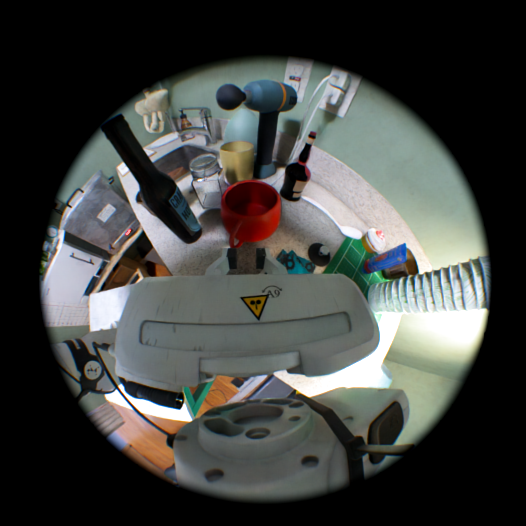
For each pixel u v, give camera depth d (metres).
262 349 0.058
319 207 0.265
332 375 0.193
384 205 0.208
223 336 0.060
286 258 0.192
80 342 0.070
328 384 0.188
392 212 0.202
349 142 0.157
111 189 0.257
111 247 0.408
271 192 0.193
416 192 0.126
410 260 0.198
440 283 0.080
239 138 0.197
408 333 0.396
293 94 0.087
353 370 0.198
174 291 0.070
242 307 0.070
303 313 0.072
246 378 0.865
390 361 0.720
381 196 0.199
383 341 0.219
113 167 0.271
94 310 0.174
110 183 0.247
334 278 0.095
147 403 0.147
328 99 0.083
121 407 0.532
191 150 0.350
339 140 0.168
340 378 0.192
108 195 0.259
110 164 0.242
